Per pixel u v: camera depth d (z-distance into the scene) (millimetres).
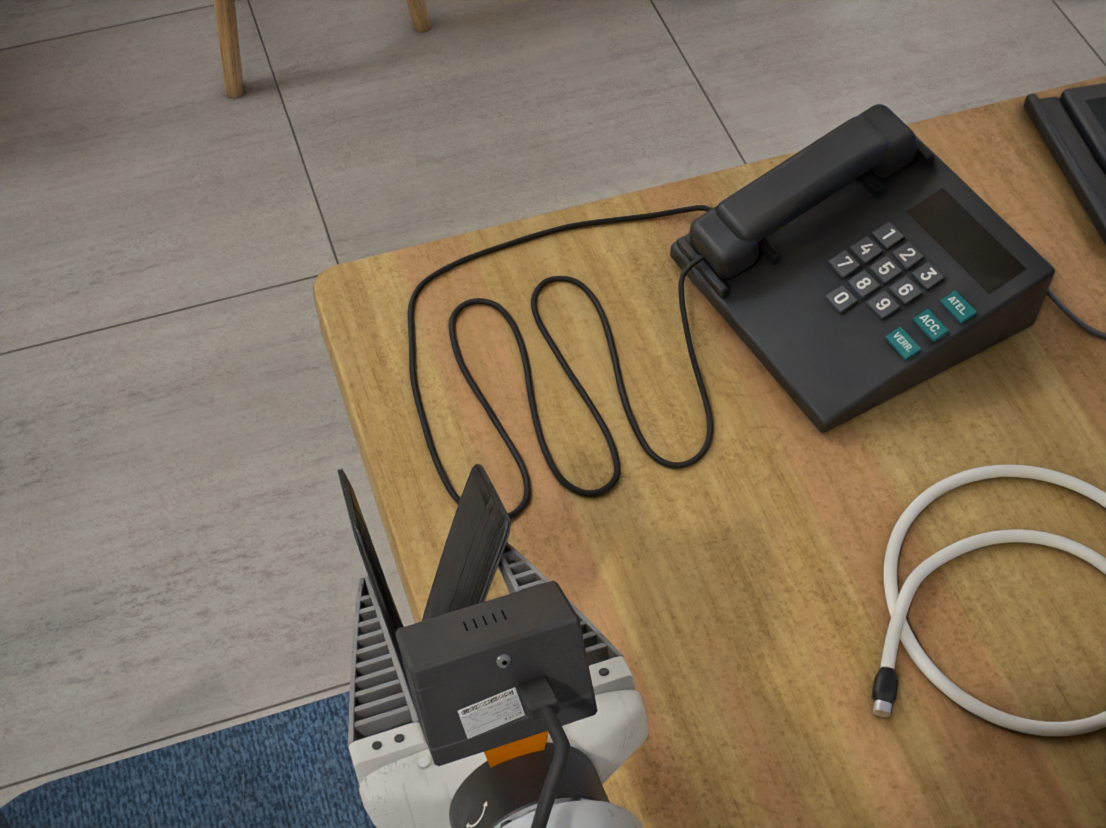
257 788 1620
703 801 841
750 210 1016
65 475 1854
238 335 1983
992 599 915
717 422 992
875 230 1028
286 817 1602
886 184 1048
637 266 1071
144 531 1808
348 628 1733
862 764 854
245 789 1620
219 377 1943
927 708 874
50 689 1687
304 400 1922
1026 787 846
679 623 905
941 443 982
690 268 1030
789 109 2235
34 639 1723
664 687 881
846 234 1036
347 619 1739
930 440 984
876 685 870
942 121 1158
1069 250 1081
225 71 2215
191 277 2041
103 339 1979
